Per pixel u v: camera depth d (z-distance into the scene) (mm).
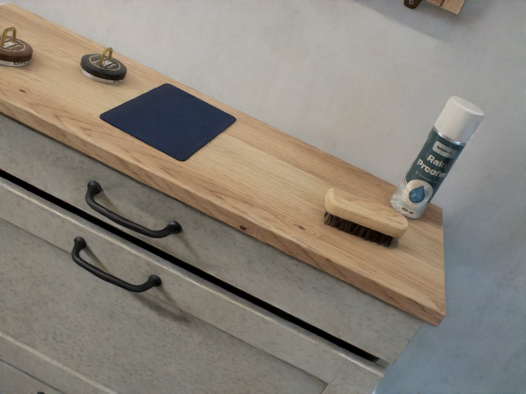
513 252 1017
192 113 929
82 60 903
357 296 764
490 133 937
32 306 951
